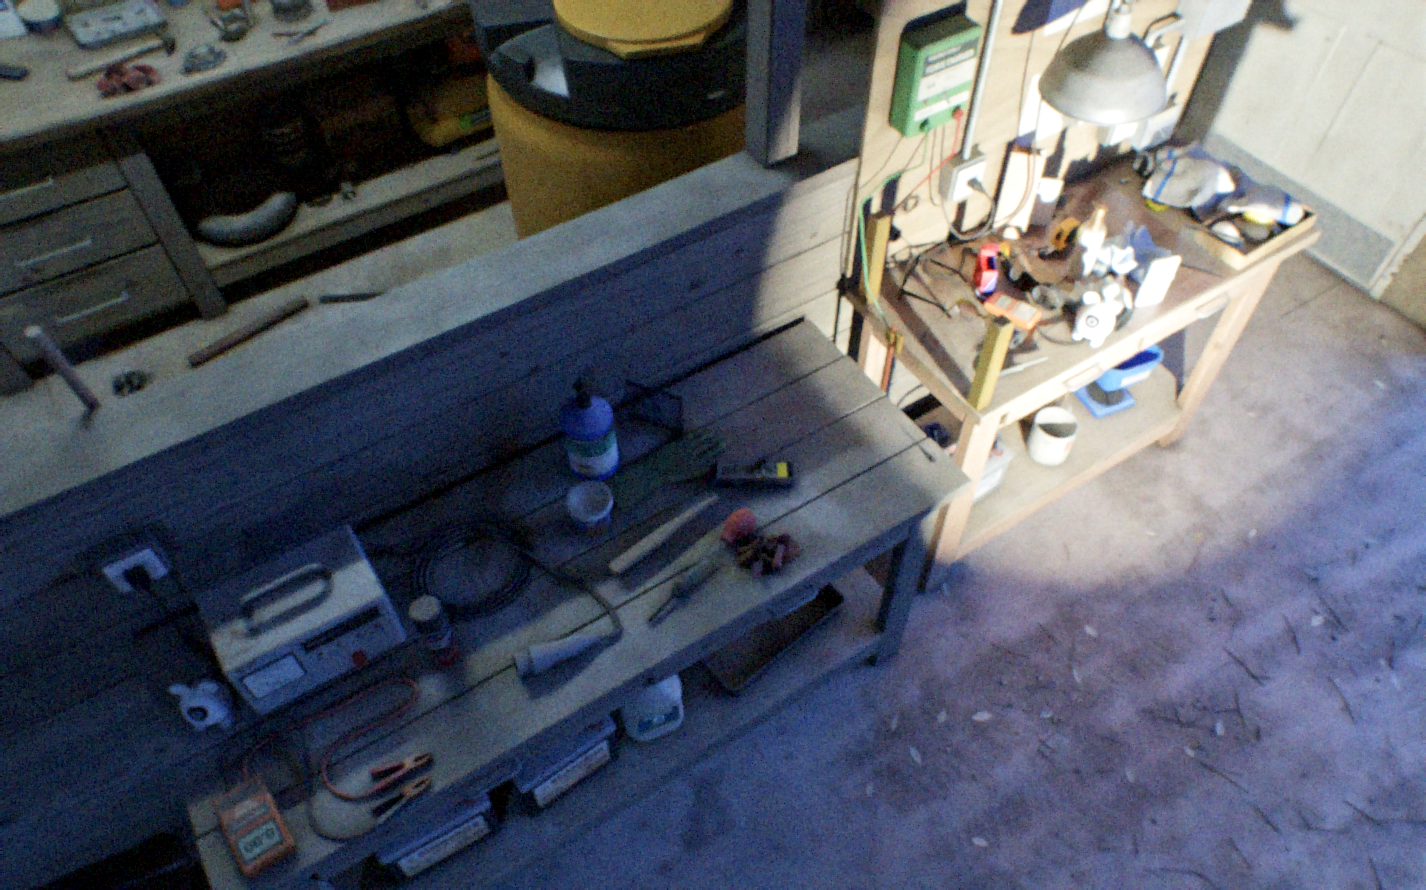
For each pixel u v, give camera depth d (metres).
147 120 3.272
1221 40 3.964
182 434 1.864
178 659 2.063
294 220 3.866
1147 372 3.149
